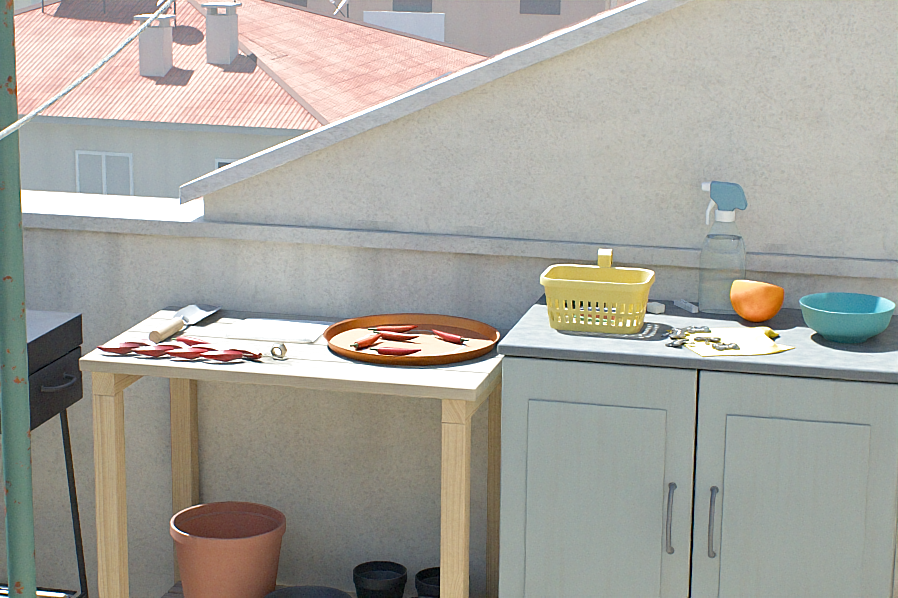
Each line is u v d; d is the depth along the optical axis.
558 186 3.959
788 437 3.504
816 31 3.776
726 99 3.843
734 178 3.873
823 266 3.846
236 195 4.125
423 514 4.178
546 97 3.926
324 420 4.185
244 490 4.264
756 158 3.854
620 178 3.926
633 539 3.613
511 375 3.605
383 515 4.200
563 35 3.859
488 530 4.075
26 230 4.253
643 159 3.907
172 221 4.147
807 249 3.869
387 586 4.038
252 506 4.143
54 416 4.334
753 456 3.527
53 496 4.377
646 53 3.861
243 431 4.235
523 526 3.663
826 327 3.588
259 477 4.249
